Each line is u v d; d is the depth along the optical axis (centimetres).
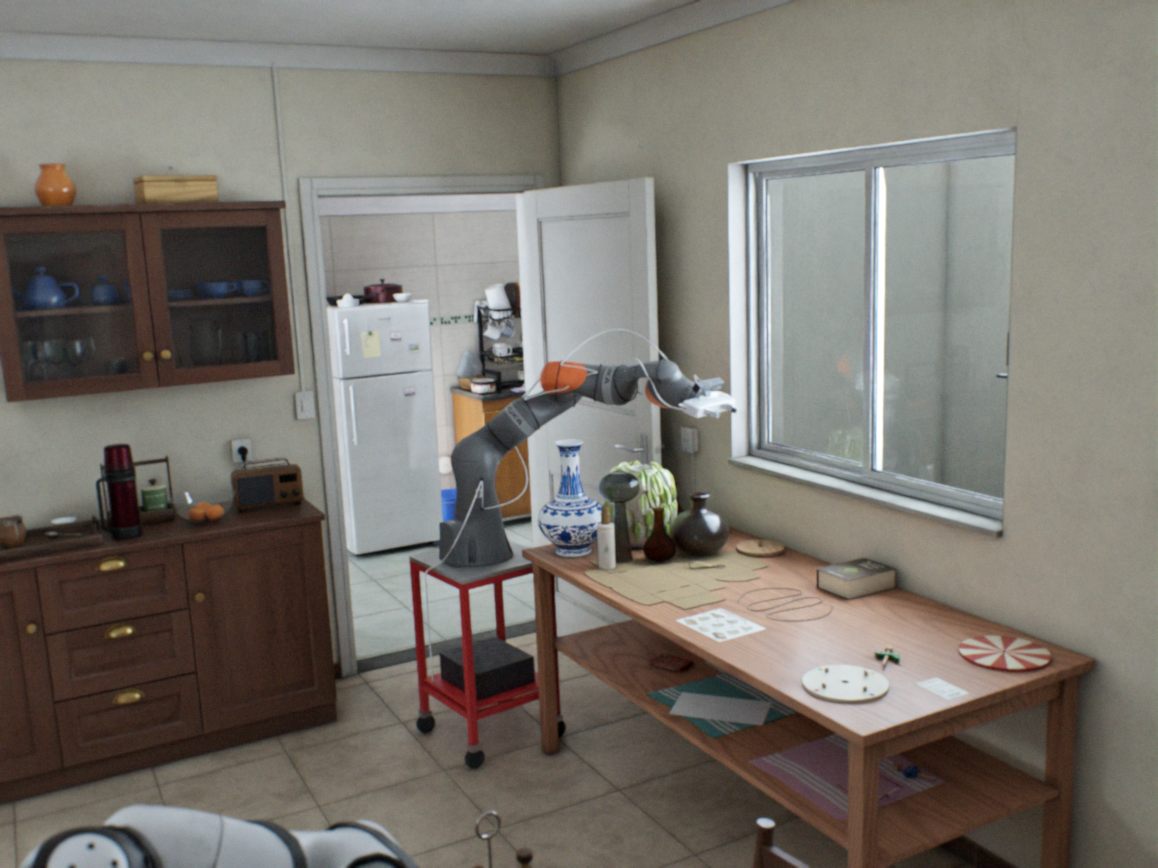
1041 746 285.1
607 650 373.1
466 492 378.4
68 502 403.9
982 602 296.7
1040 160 263.2
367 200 672.6
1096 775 271.1
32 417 393.9
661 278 418.3
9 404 389.8
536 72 466.9
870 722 237.2
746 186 376.9
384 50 429.7
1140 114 239.2
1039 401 272.1
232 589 393.2
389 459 633.7
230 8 346.0
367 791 368.1
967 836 312.6
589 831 337.8
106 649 375.7
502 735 405.1
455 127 453.9
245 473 408.7
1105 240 250.6
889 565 327.1
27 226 359.5
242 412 429.4
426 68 443.7
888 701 247.1
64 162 386.8
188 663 389.5
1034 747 287.2
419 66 442.1
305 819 351.9
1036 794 269.0
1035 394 272.9
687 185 395.3
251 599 397.1
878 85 306.7
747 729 310.2
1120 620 259.5
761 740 303.3
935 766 284.8
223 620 393.5
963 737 309.1
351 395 611.5
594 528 361.5
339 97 429.4
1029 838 292.5
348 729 415.5
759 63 351.1
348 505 633.0
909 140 299.6
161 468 417.9
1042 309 268.0
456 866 322.0
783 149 346.1
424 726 408.4
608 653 370.4
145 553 376.9
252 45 406.5
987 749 301.8
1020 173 268.7
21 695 365.1
